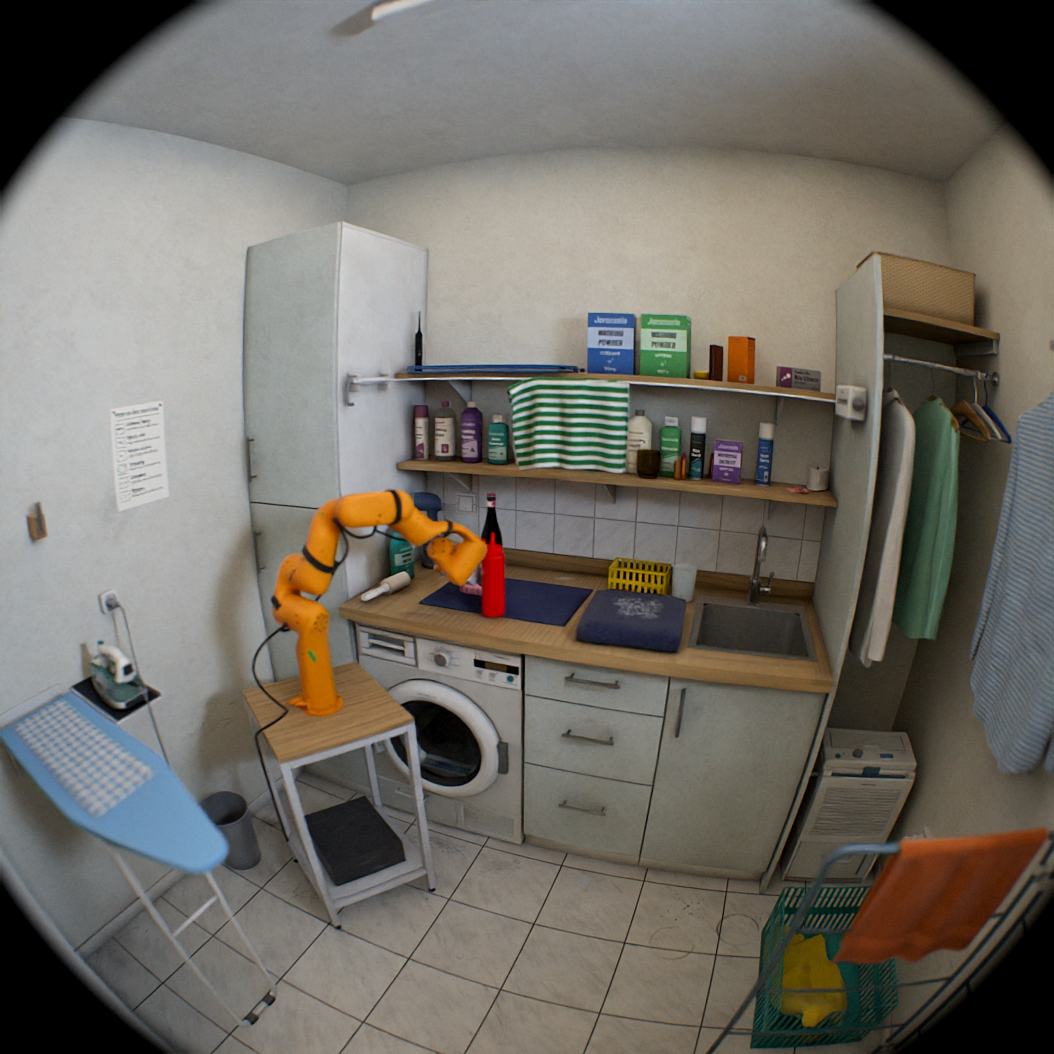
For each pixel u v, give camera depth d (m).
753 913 1.533
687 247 1.756
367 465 1.897
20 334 0.913
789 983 1.159
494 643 1.653
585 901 1.666
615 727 1.644
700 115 1.362
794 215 1.596
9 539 0.982
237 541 1.871
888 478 1.286
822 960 1.226
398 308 1.930
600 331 1.792
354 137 1.556
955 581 1.511
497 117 1.489
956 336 1.306
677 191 1.707
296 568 1.428
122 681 1.116
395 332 1.939
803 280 1.654
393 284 1.873
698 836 1.653
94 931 1.058
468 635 1.676
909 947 0.639
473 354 2.107
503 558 1.733
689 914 1.572
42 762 0.822
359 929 1.480
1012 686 0.861
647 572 1.931
